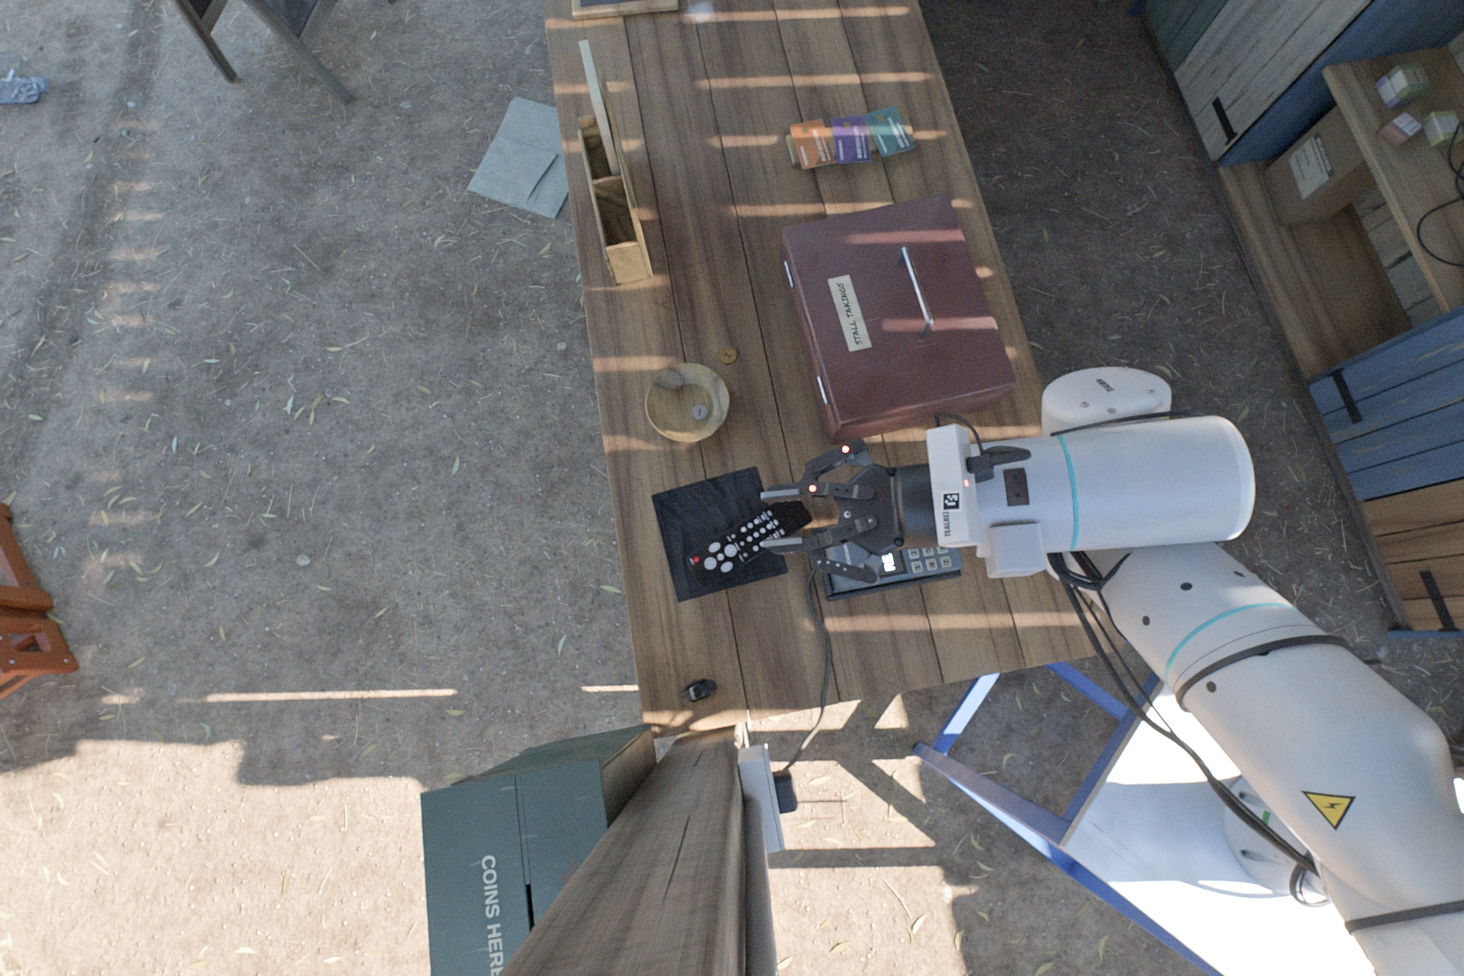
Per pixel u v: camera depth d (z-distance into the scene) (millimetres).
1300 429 1841
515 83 2182
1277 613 438
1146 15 2171
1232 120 1854
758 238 970
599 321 941
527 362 1933
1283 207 1875
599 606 1755
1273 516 1783
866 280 848
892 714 1676
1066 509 479
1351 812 359
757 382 914
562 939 260
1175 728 884
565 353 1939
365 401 1912
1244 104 1808
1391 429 1578
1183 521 463
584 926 269
